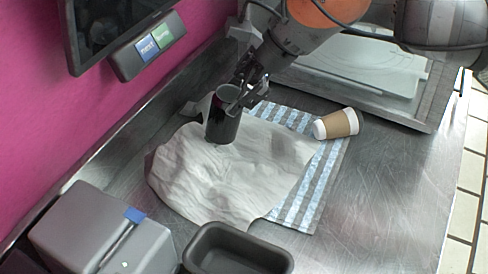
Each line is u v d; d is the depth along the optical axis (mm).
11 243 643
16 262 569
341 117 933
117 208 652
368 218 816
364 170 906
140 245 619
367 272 731
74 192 672
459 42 557
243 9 707
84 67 630
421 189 867
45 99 659
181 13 945
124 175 891
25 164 660
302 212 823
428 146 959
